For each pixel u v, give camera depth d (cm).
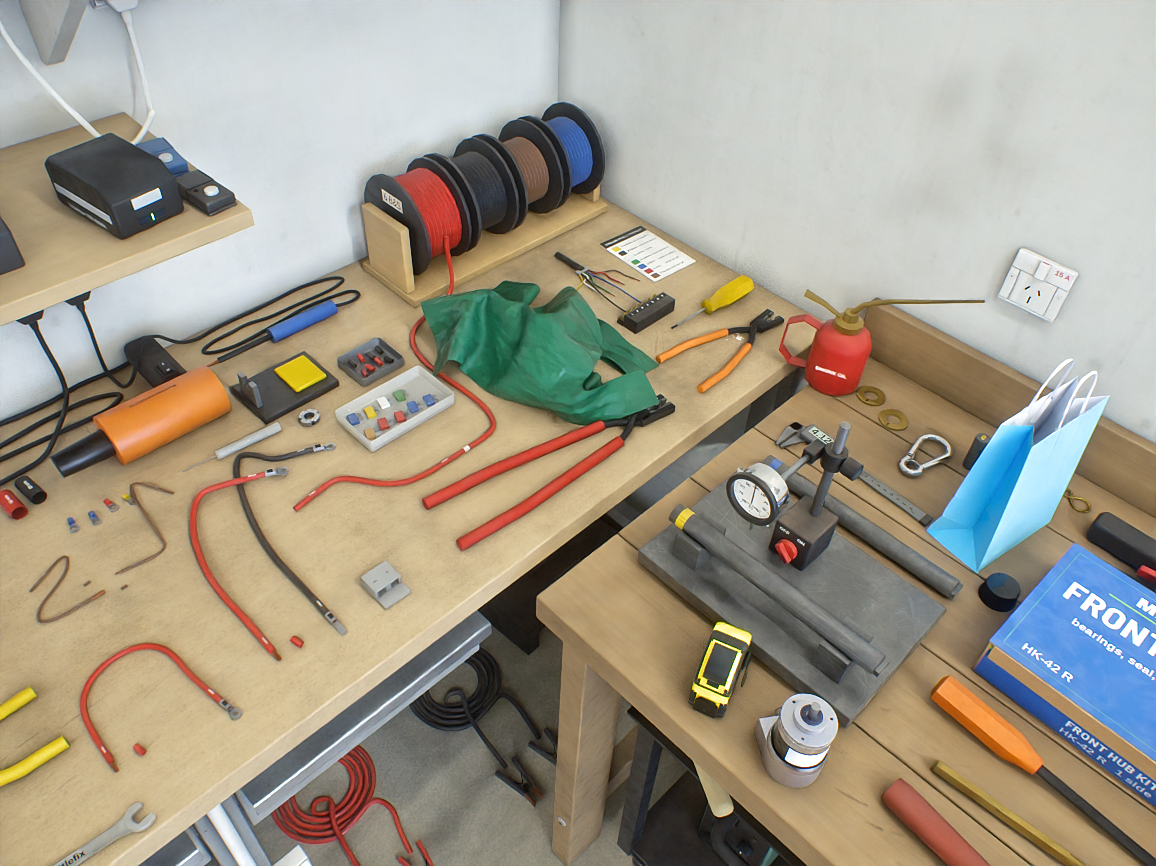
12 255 86.6
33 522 109.6
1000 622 105.6
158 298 128.4
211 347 133.7
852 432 127.0
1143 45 95.5
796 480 116.9
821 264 139.9
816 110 127.4
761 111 134.1
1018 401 124.2
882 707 97.2
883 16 114.0
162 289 128.1
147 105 107.3
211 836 98.0
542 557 112.7
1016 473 101.0
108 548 107.4
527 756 184.7
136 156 92.5
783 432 125.8
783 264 145.4
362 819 174.4
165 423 115.4
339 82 130.7
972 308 124.9
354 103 134.4
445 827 174.0
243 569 106.1
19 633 98.8
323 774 180.2
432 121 146.8
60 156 91.8
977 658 102.0
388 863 168.9
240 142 124.6
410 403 125.9
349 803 175.3
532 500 113.5
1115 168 103.2
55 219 93.9
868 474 120.8
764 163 138.4
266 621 101.3
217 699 93.7
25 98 102.8
